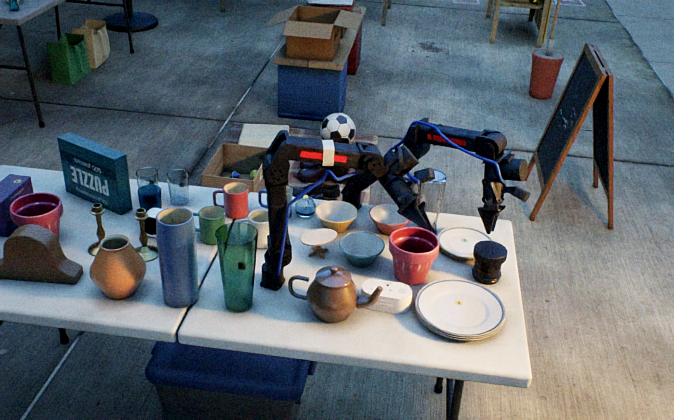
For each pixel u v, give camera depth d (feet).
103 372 8.916
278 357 7.963
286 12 15.511
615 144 15.571
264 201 7.935
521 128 16.063
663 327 10.230
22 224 6.702
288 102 15.712
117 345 9.347
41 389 8.634
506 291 6.725
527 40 21.825
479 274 6.783
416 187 13.447
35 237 6.270
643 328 10.188
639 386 9.175
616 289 10.966
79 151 7.461
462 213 12.705
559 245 11.959
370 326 6.193
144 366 9.041
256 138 14.075
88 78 17.356
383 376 9.100
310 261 6.987
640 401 8.947
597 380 9.231
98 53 18.005
